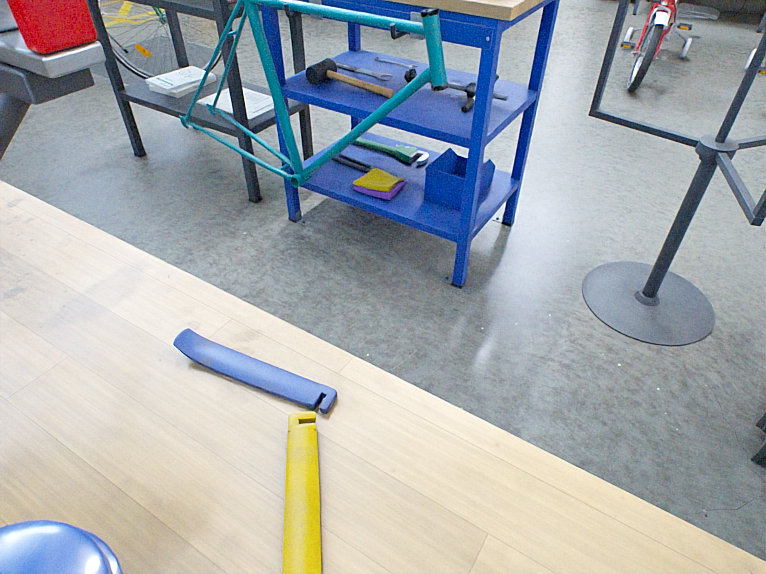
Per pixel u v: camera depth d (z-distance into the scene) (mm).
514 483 285
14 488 281
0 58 238
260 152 2455
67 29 223
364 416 317
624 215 2082
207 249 1888
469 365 1492
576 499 279
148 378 337
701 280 1785
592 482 286
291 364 347
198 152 2448
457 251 1659
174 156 2416
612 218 2065
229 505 275
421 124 1479
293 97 1672
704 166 1378
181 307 387
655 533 266
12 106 262
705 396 1419
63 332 367
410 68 1818
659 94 3037
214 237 1944
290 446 290
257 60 3415
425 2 1266
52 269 418
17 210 481
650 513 274
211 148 2480
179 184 2228
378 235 1964
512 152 2480
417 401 325
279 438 305
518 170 1865
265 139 2557
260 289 1728
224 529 265
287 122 1617
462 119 1507
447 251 1894
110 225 1995
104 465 291
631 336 1577
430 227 1666
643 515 273
